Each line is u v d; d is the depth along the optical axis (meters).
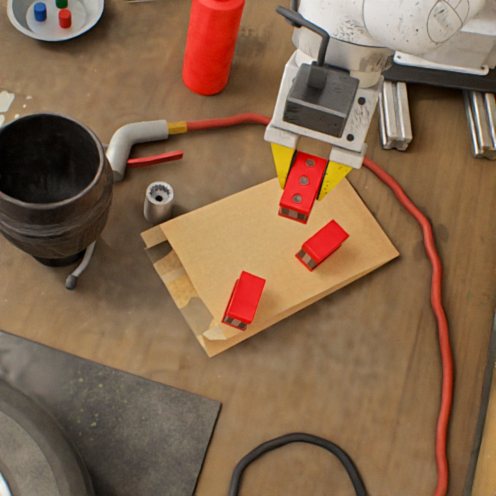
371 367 0.843
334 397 0.823
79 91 0.932
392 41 0.514
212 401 0.798
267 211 0.867
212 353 0.822
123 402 0.785
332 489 0.783
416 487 0.796
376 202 0.928
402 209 0.929
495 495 0.735
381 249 0.889
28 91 0.922
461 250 0.918
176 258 0.862
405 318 0.872
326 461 0.794
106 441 0.766
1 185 0.772
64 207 0.691
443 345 0.855
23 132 0.753
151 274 0.850
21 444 0.656
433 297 0.877
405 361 0.851
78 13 0.977
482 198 0.953
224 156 0.923
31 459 0.653
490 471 0.769
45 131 0.765
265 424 0.801
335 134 0.529
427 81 0.968
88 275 0.839
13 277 0.826
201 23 0.839
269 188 0.882
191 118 0.938
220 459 0.780
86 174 0.803
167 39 0.982
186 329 0.831
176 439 0.777
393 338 0.860
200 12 0.826
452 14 0.500
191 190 0.899
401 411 0.827
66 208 0.693
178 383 0.806
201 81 0.928
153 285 0.845
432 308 0.882
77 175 0.808
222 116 0.946
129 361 0.808
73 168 0.805
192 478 0.764
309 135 0.612
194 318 0.837
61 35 0.959
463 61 0.968
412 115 0.988
